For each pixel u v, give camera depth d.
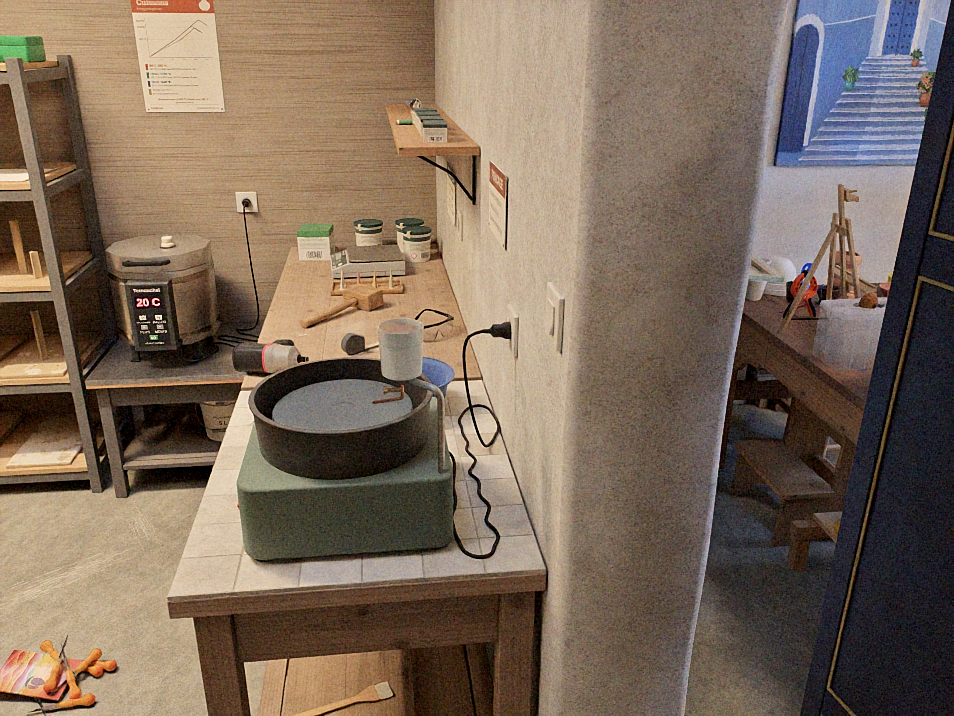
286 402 1.440
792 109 3.394
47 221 2.739
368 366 1.558
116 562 2.731
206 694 1.365
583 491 1.197
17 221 2.905
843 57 3.340
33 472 3.080
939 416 1.059
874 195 3.619
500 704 1.457
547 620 1.364
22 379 2.941
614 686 1.359
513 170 1.513
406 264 3.108
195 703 2.157
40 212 2.725
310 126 3.207
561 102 1.114
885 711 1.210
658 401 1.158
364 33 3.104
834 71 3.357
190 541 1.398
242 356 2.057
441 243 3.220
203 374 2.943
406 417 1.317
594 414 1.153
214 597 1.273
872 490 1.184
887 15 3.299
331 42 3.101
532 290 1.376
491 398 1.944
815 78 3.358
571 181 1.076
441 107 2.970
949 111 0.990
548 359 1.269
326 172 3.282
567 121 1.084
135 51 3.028
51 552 2.782
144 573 2.676
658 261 1.062
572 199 1.074
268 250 3.372
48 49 2.990
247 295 3.434
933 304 1.050
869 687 1.238
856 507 1.216
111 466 3.055
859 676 1.257
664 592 1.286
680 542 1.250
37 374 2.951
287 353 2.031
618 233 1.040
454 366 2.148
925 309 1.063
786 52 3.331
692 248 1.061
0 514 3.001
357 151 3.266
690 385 1.153
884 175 3.589
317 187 3.300
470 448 1.720
